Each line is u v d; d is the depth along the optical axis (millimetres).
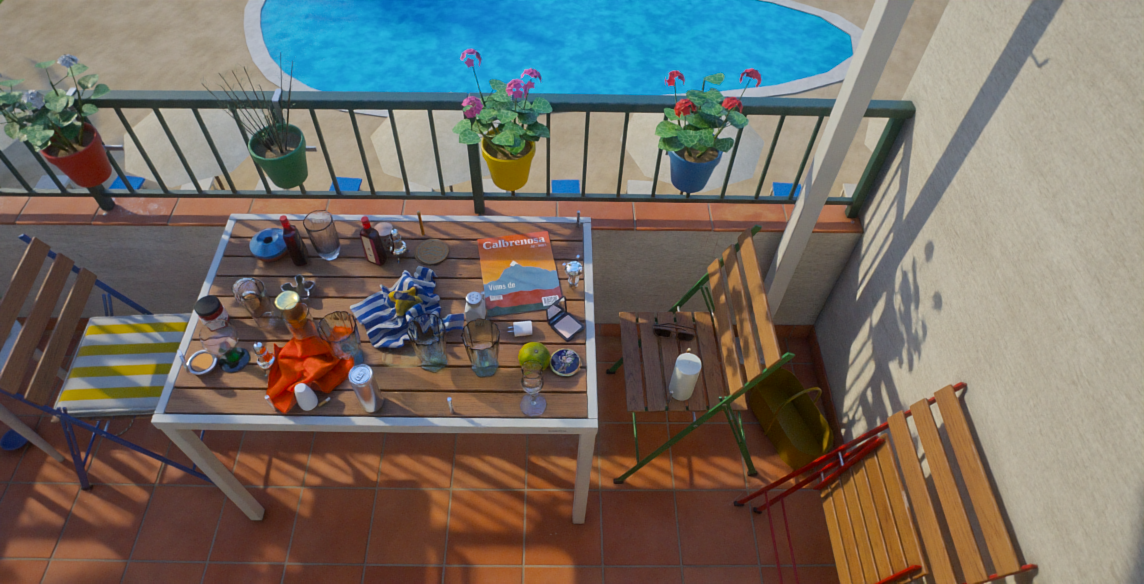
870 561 1792
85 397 1994
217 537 2238
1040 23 1429
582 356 1831
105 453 2403
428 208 2282
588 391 1769
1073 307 1333
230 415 1708
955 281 1737
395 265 2004
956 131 1736
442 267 2003
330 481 2361
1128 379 1200
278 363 1762
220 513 2287
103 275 2440
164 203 2276
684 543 2258
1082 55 1313
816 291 2523
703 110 1790
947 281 1773
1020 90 1493
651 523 2296
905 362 1983
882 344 2125
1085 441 1297
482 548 2237
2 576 2146
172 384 1756
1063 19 1363
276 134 1842
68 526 2246
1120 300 1220
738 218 2281
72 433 2008
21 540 2215
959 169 1722
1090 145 1293
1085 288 1303
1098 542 1260
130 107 1917
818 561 2228
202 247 2321
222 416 1706
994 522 1496
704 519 2307
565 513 2312
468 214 2269
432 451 2436
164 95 1907
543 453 2440
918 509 1674
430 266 2004
